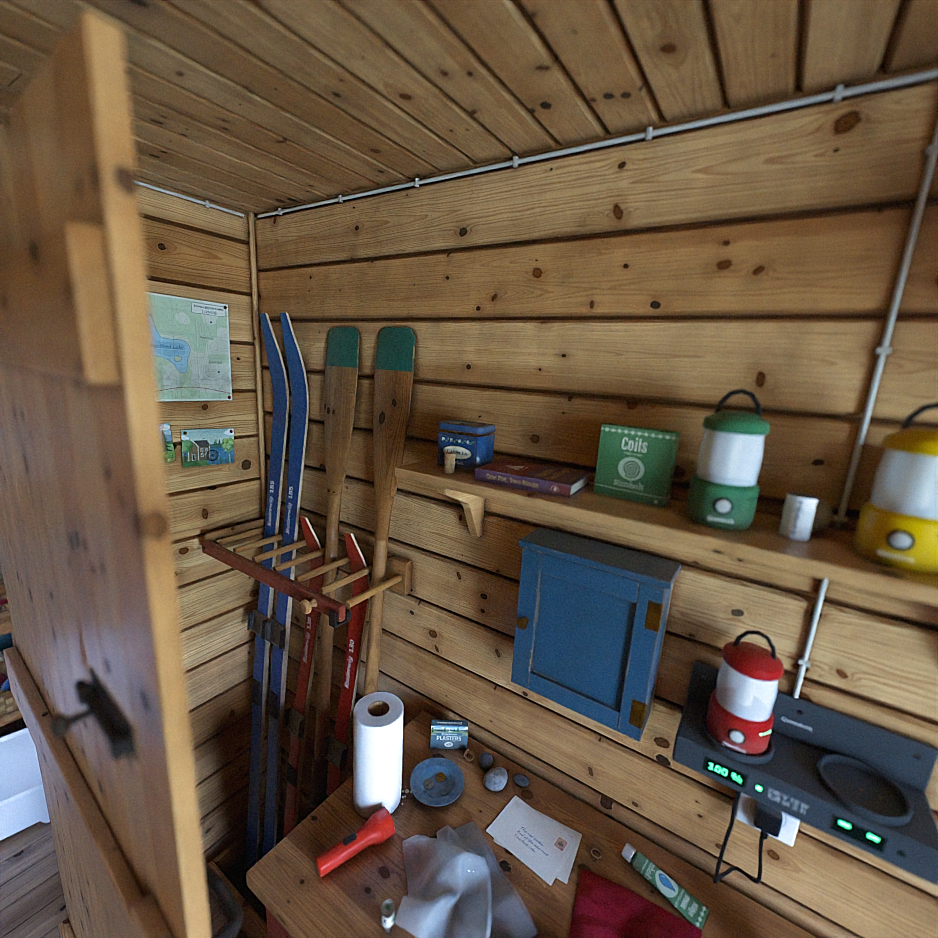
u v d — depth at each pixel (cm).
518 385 93.9
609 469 77.4
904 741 66.9
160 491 38.5
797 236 65.5
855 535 58.9
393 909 73.4
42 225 42.5
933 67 56.0
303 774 166.4
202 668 143.3
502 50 57.6
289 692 163.3
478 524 102.1
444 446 90.6
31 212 44.1
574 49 56.7
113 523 42.7
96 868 65.6
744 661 69.0
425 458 110.6
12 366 60.5
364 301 113.4
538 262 87.2
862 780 67.7
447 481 83.7
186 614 136.2
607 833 92.6
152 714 44.1
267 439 145.5
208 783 152.1
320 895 79.2
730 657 70.5
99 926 88.5
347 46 58.5
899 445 53.1
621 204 77.6
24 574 80.8
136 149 92.9
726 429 61.9
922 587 49.7
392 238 105.4
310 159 93.0
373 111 73.5
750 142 66.7
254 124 80.6
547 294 87.3
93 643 55.3
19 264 41.1
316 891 79.7
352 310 116.1
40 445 57.1
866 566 53.9
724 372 73.2
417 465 92.9
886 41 53.3
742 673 68.7
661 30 52.8
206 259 124.0
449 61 60.3
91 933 97.6
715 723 72.9
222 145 88.9
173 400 122.9
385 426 111.6
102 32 30.6
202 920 49.3
